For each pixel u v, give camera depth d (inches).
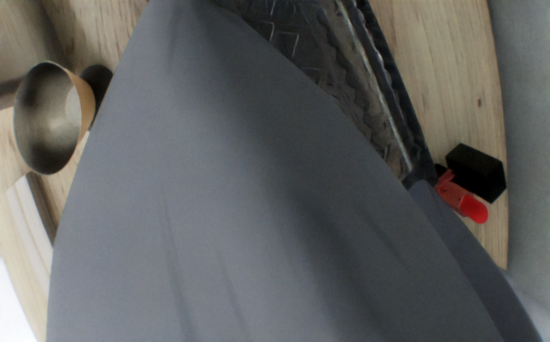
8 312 44.73
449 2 9.77
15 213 8.45
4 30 5.33
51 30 7.92
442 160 10.68
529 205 10.84
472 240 3.20
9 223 9.02
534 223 10.64
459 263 3.25
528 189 10.78
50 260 8.88
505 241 11.82
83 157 2.37
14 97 5.74
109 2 8.46
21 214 8.49
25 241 8.65
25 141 6.00
